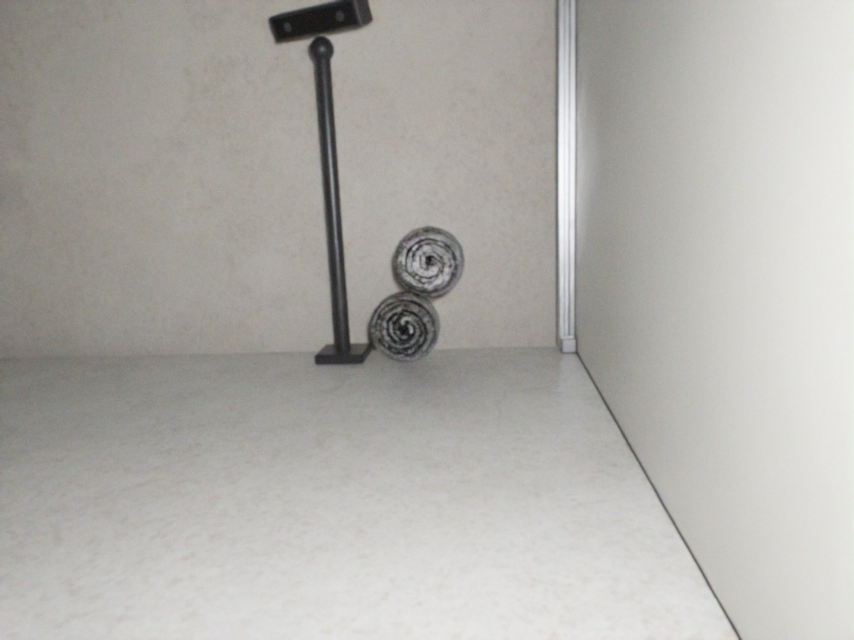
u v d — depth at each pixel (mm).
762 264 257
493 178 856
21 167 906
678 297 370
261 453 525
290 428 578
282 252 899
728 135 289
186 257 912
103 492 467
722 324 302
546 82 827
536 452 503
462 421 576
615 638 295
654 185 416
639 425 474
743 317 277
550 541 376
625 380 518
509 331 894
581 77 710
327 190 772
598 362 643
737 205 281
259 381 731
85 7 857
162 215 903
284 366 791
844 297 199
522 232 867
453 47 828
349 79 847
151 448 546
